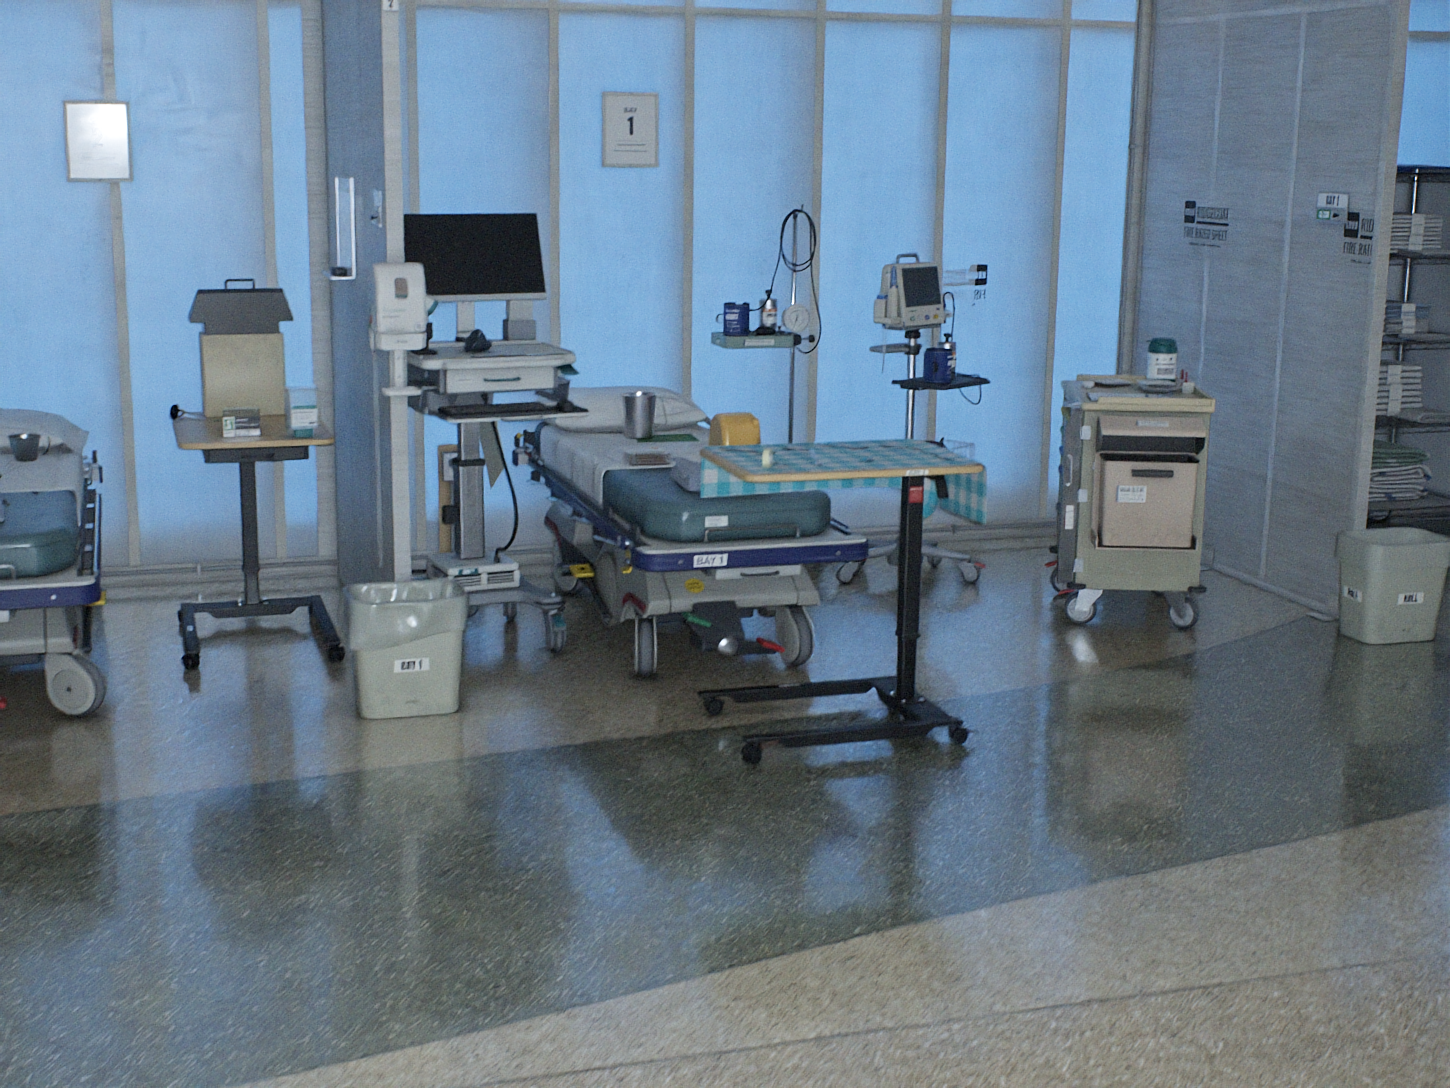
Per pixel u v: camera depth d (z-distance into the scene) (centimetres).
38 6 723.1
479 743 584.1
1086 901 469.2
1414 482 922.0
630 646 696.4
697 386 832.6
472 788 544.1
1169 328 859.9
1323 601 758.7
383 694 604.8
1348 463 738.6
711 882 478.0
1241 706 632.4
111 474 766.3
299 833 507.6
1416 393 898.8
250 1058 384.6
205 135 750.6
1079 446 713.2
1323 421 752.9
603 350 816.7
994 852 500.5
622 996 414.4
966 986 421.4
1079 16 850.5
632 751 578.4
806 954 436.8
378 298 596.9
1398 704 636.9
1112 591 790.5
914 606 600.4
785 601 653.2
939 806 534.3
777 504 628.6
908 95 834.3
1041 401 884.2
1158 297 867.5
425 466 803.9
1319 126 745.4
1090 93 859.9
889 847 503.1
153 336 760.3
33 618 586.8
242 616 716.2
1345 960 437.3
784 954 436.6
